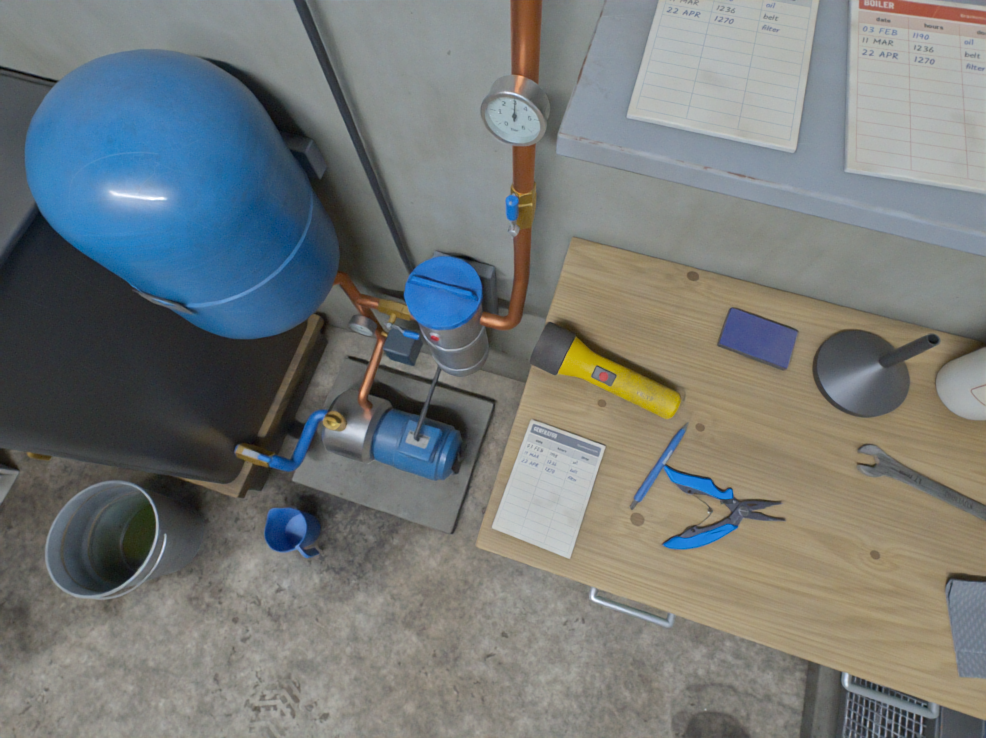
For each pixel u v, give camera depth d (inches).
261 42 24.05
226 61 26.03
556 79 20.89
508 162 26.51
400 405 61.62
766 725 52.23
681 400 27.52
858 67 13.02
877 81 12.87
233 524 59.84
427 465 52.85
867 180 12.17
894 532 25.19
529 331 47.42
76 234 21.85
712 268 29.57
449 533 57.02
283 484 61.09
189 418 44.42
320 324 60.57
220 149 21.93
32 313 29.23
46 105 21.49
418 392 62.06
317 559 58.39
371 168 29.45
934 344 22.55
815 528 25.35
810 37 13.37
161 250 22.28
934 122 12.44
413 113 25.32
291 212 26.40
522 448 26.82
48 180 21.06
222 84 22.98
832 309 28.87
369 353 65.89
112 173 20.59
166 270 23.50
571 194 27.33
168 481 61.60
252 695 54.38
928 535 25.10
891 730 43.01
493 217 31.69
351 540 58.91
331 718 53.53
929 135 12.33
